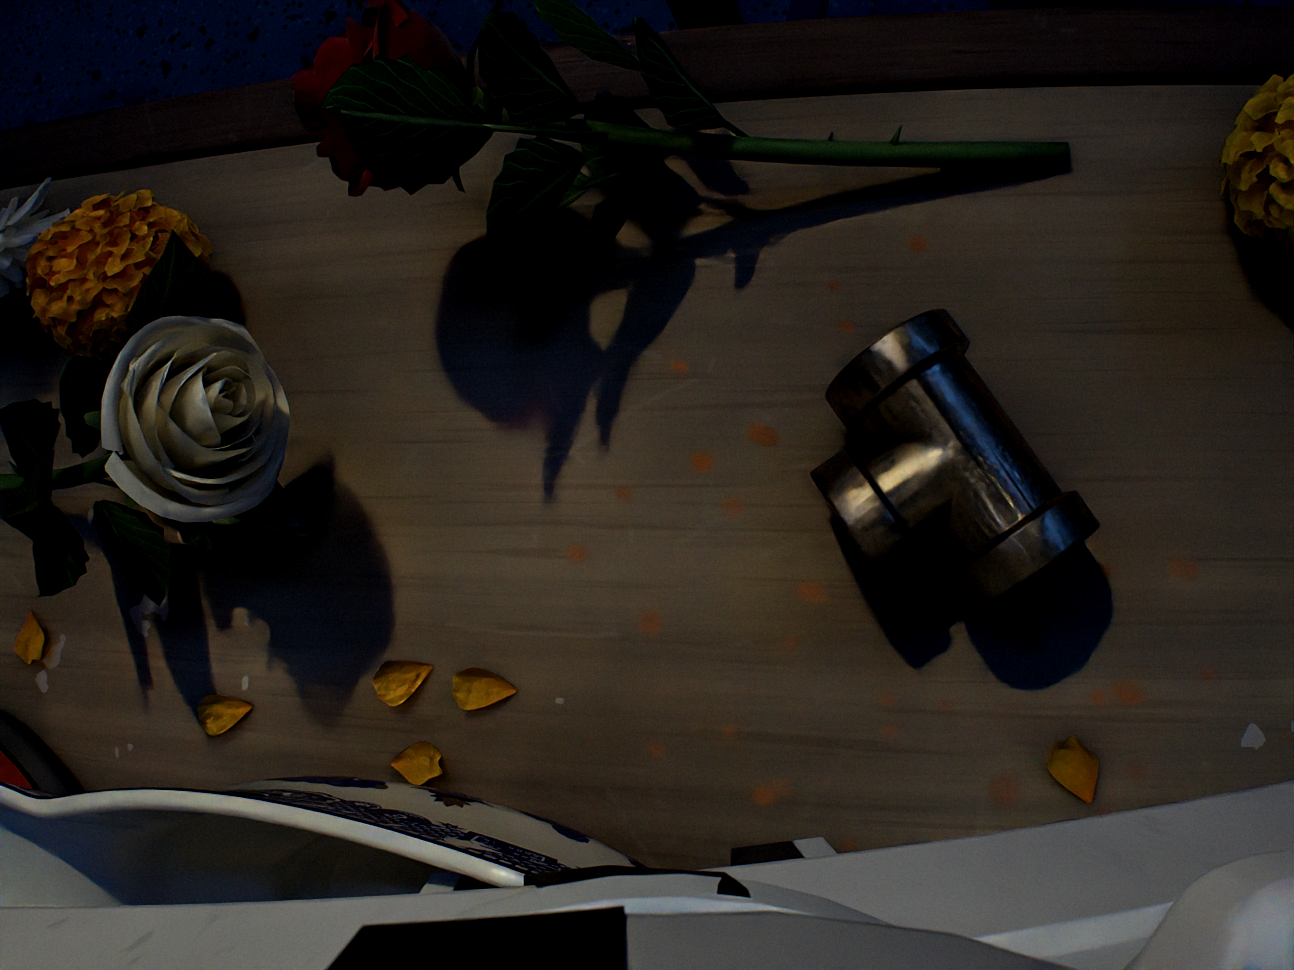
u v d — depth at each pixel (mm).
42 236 228
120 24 1373
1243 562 195
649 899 61
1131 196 208
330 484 243
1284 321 198
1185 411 201
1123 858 102
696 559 221
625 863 176
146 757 247
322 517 243
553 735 224
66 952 98
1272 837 100
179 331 192
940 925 91
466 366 238
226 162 261
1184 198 205
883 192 220
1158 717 196
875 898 101
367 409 243
